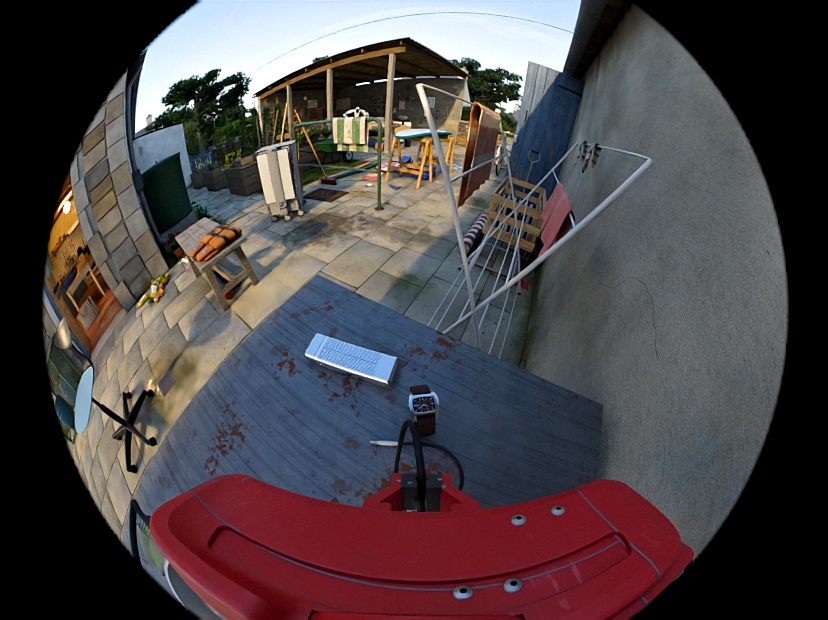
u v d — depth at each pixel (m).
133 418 0.534
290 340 0.381
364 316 0.434
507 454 0.279
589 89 0.937
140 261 1.184
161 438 0.623
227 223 2.295
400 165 3.401
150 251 1.285
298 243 1.959
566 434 0.295
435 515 0.068
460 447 0.287
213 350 1.118
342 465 0.256
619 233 0.521
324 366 0.345
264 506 0.056
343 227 2.190
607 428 0.314
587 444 0.278
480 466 0.267
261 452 0.243
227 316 1.314
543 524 0.051
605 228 0.641
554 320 0.962
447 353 0.394
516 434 0.300
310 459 0.254
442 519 0.064
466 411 0.325
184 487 0.154
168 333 1.114
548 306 1.146
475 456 0.278
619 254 0.503
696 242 0.174
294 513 0.058
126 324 1.026
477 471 0.263
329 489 0.230
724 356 0.087
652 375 0.248
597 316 0.558
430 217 2.470
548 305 1.153
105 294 1.172
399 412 0.317
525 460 0.271
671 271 0.253
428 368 0.372
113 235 0.708
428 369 0.370
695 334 0.162
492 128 0.856
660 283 0.288
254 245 1.925
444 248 2.042
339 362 0.337
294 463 0.245
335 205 2.575
